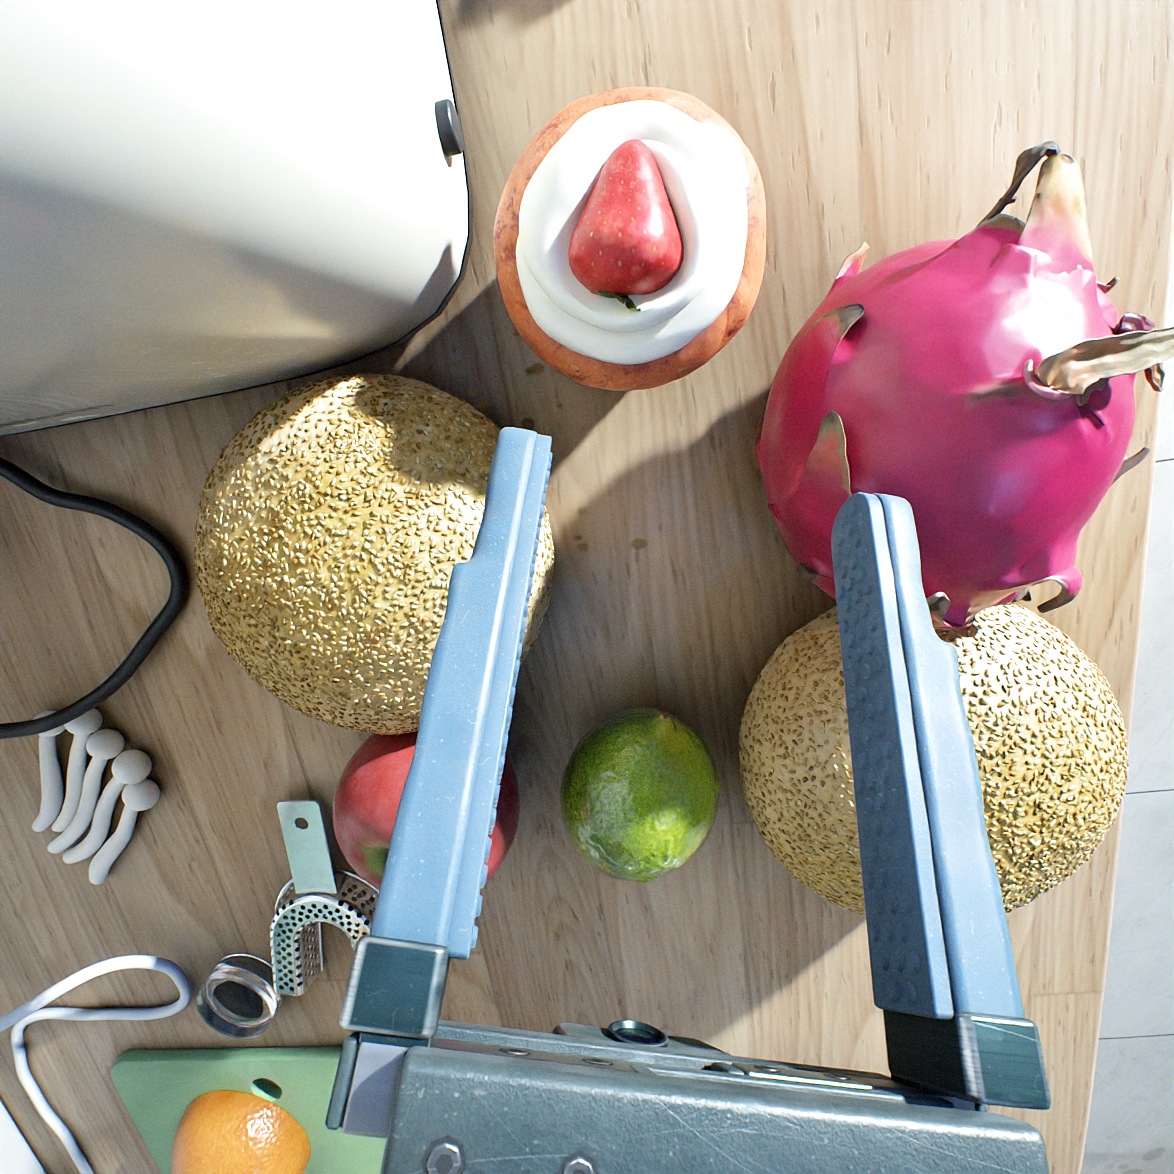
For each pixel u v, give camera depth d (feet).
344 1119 0.260
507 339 0.755
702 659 0.851
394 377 0.696
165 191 0.296
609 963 1.019
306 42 0.350
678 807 0.718
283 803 0.950
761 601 0.820
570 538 0.819
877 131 0.660
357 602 0.618
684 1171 0.244
